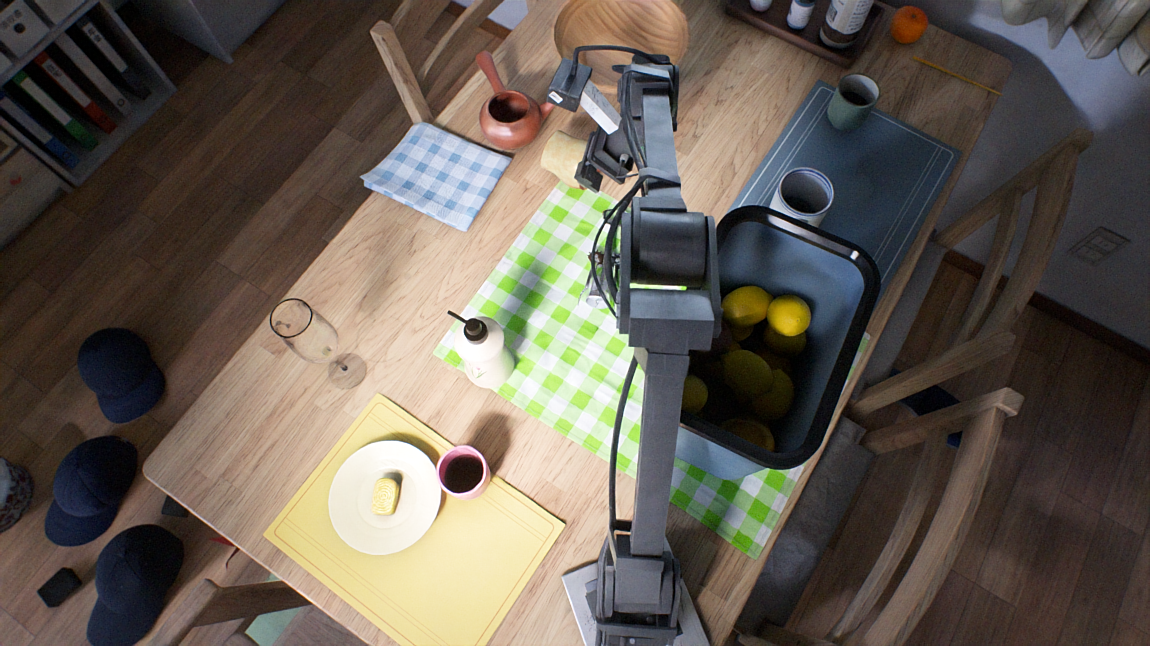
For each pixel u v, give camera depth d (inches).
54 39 69.49
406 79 49.96
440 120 48.49
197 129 82.78
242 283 75.35
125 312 74.11
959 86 49.60
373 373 41.75
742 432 35.39
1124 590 63.81
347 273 44.18
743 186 46.52
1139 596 63.61
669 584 30.15
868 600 38.80
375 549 37.29
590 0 50.15
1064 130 55.77
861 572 64.50
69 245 77.09
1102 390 70.88
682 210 24.82
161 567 61.68
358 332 42.72
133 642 61.83
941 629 62.68
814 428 28.72
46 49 76.45
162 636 37.26
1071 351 72.44
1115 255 63.03
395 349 42.31
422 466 39.02
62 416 69.93
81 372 68.28
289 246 76.99
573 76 39.44
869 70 50.11
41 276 75.69
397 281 43.97
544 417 40.73
